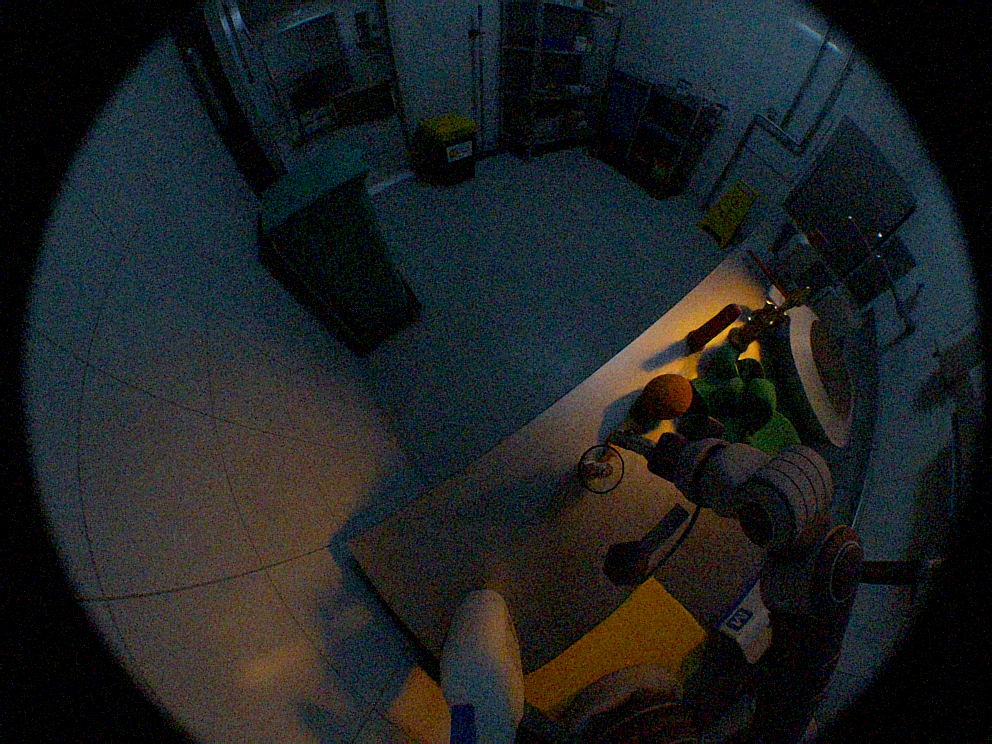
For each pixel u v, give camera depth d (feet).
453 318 4.616
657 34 2.726
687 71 3.212
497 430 4.014
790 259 1.251
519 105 5.633
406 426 4.001
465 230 5.342
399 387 4.200
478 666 0.420
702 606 0.795
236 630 0.282
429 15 2.210
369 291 3.414
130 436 0.273
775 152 3.035
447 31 2.770
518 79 4.764
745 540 0.896
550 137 5.984
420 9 1.984
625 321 4.673
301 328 2.379
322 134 8.229
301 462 1.264
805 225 2.746
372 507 1.738
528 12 2.723
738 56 1.725
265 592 0.497
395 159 6.580
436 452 3.887
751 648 0.501
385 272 3.330
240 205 1.706
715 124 3.806
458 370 4.310
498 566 0.915
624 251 5.270
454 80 4.133
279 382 1.482
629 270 5.089
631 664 0.710
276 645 0.362
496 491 1.018
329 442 1.750
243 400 1.012
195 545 0.355
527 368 4.340
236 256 1.436
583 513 0.989
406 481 2.852
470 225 5.398
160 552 0.214
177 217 0.674
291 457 1.196
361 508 1.584
